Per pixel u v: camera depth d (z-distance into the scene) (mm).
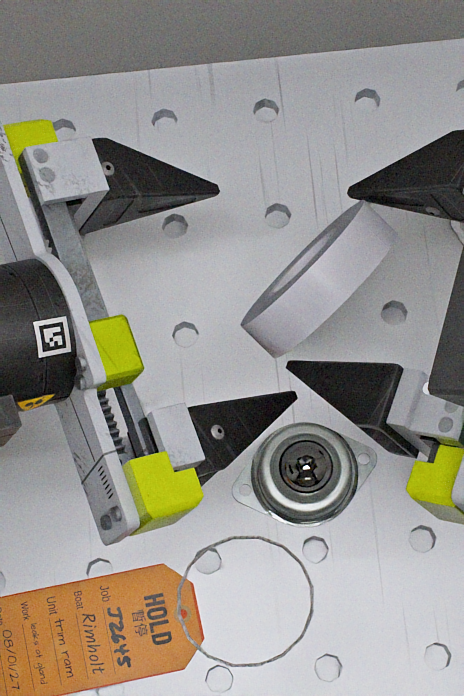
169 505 629
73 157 669
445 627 823
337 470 817
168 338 856
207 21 836
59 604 825
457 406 658
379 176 724
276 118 880
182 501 631
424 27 869
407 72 885
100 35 840
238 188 872
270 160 875
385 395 666
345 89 883
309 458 809
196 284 861
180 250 865
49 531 835
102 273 863
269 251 865
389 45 887
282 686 818
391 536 833
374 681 818
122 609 825
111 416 666
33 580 830
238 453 667
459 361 528
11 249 671
